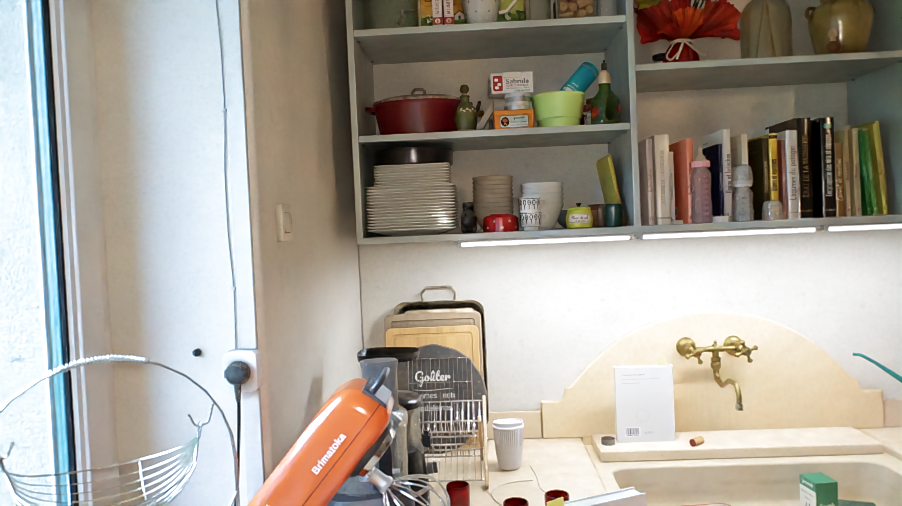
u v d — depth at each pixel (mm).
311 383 1650
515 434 2011
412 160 1993
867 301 2277
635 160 1938
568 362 2322
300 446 1101
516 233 1957
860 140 2002
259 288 1315
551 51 2237
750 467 2060
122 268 1321
